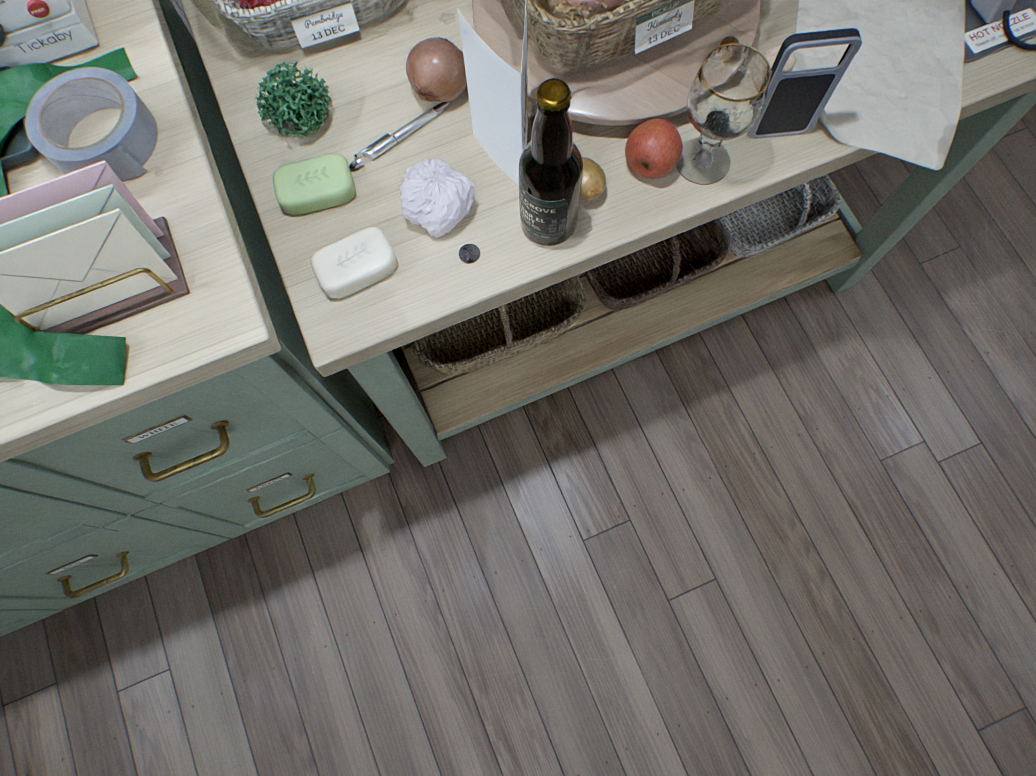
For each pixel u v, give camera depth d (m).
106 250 0.661
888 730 1.413
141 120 0.745
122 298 0.711
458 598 1.505
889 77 0.907
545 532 1.540
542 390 1.454
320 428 1.073
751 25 0.886
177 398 0.813
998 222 1.727
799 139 0.885
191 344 0.707
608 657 1.464
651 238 0.869
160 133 0.780
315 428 1.064
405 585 1.515
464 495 1.567
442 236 0.858
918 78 0.905
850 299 1.679
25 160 0.763
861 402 1.607
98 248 0.656
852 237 1.567
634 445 1.591
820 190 1.491
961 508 1.534
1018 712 1.417
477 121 0.851
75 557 1.172
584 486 1.567
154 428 0.854
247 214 0.955
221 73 0.935
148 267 0.694
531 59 0.880
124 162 0.738
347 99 0.918
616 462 1.580
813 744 1.409
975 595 1.482
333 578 1.523
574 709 1.438
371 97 0.918
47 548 1.063
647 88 0.863
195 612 1.510
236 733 1.440
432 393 1.451
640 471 1.573
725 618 1.481
